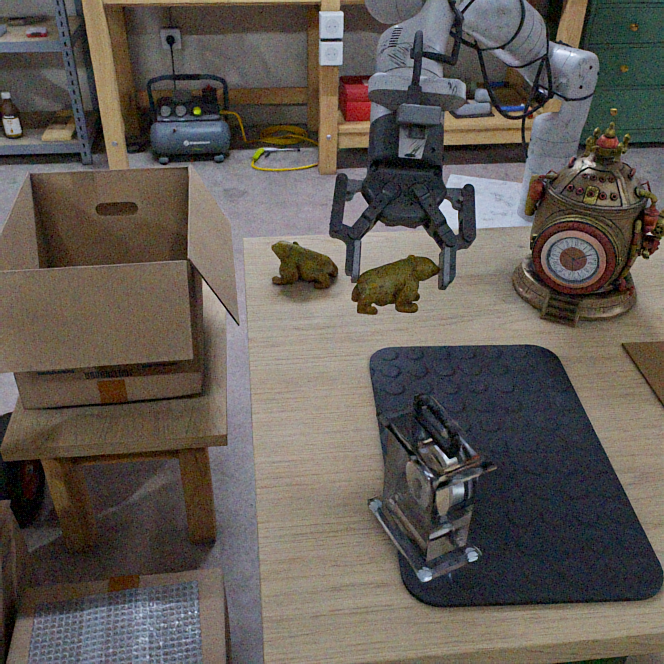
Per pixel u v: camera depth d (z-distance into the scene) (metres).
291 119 3.675
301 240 1.051
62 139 3.194
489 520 0.640
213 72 3.501
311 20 3.313
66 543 1.554
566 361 0.832
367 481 0.681
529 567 0.602
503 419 0.746
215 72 3.502
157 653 1.141
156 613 1.197
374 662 0.540
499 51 1.201
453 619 0.567
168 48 3.368
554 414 0.753
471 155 3.388
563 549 0.617
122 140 3.001
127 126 3.491
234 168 3.230
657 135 3.443
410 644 0.550
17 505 1.509
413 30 0.739
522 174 3.223
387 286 0.700
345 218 2.859
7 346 1.211
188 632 1.170
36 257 1.530
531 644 0.552
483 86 3.568
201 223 1.414
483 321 0.893
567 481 0.679
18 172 3.163
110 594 1.222
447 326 0.884
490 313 0.907
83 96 3.495
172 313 1.241
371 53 3.535
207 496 1.522
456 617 0.568
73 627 1.175
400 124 0.684
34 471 1.662
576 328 0.884
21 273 1.209
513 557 0.609
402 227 2.806
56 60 3.389
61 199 1.562
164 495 1.712
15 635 1.162
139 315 1.234
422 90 0.680
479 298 0.935
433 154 0.716
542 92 1.393
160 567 1.552
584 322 0.895
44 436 1.350
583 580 0.592
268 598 0.580
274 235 2.740
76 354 1.224
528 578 0.593
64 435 1.353
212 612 1.199
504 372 0.807
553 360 0.826
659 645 0.572
